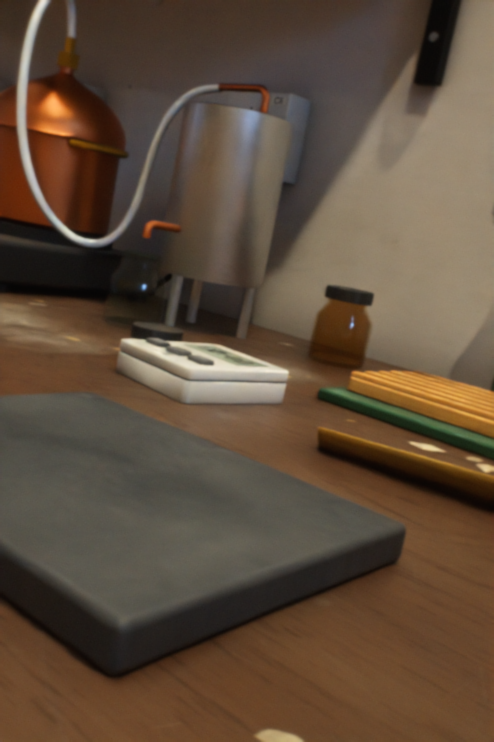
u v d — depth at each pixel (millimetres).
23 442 283
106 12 1061
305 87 847
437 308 744
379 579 258
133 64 1025
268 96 710
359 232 800
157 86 996
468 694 200
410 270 763
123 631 176
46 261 774
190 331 734
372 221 791
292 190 856
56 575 191
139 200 801
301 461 376
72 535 214
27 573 195
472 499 363
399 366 769
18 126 775
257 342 744
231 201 696
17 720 159
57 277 788
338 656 206
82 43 1093
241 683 186
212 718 171
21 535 208
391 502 340
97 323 677
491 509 358
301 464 371
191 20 958
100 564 200
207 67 940
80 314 710
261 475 296
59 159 806
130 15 1030
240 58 907
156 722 166
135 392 452
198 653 195
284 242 862
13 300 719
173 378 452
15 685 170
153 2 1002
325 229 827
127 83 1032
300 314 847
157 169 994
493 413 477
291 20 860
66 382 445
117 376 485
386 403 518
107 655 177
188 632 193
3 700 164
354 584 251
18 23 1191
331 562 238
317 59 837
